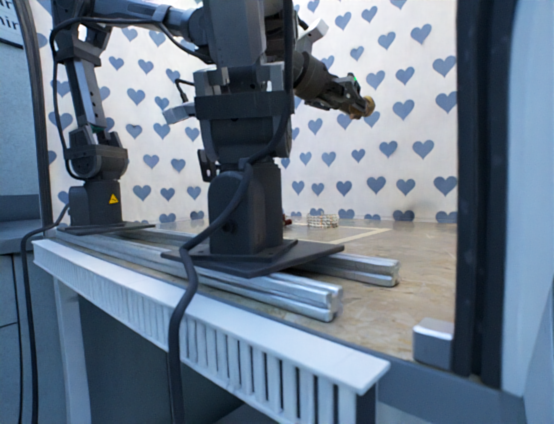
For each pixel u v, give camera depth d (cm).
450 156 69.7
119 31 82.5
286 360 18.2
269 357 19.3
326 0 87.0
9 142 122.0
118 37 82.4
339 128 87.7
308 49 60.3
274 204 32.0
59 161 74.1
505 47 12.7
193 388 111.5
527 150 12.9
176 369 21.7
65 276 50.2
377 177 81.4
